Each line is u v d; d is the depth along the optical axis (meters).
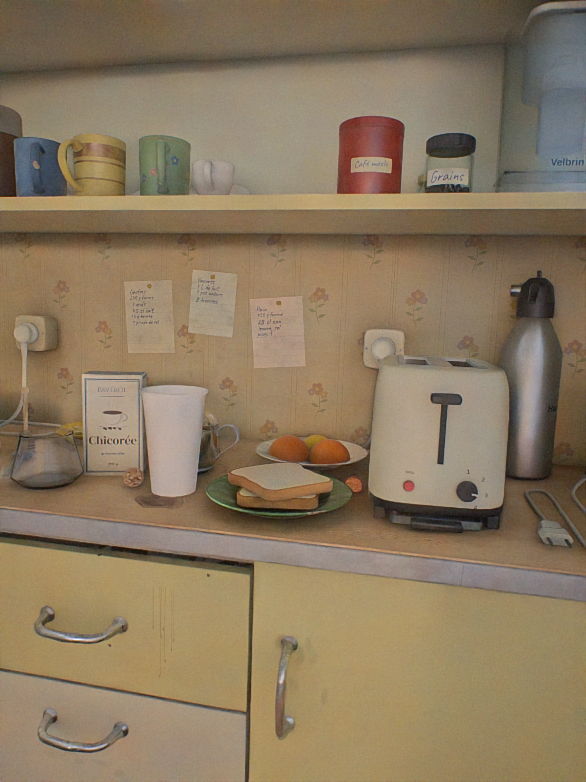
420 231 0.953
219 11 0.850
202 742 0.695
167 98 1.045
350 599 0.632
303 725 0.664
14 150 0.908
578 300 0.958
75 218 0.940
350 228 0.947
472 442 0.652
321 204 0.783
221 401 1.113
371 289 1.026
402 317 1.021
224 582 0.661
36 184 0.885
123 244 1.113
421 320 1.015
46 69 1.081
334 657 0.645
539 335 0.869
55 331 1.162
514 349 0.881
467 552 0.608
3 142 0.944
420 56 0.948
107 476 0.836
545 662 0.596
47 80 1.089
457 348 1.008
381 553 0.606
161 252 1.099
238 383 1.101
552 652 0.593
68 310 1.156
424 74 0.951
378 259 1.017
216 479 0.771
